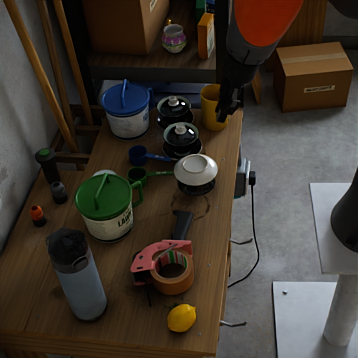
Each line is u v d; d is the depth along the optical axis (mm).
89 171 1492
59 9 1456
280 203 2480
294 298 2123
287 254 2283
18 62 1375
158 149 1533
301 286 2158
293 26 2975
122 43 1651
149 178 1456
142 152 1512
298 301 2113
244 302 2141
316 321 2049
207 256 1267
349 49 3278
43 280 1254
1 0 1267
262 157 2694
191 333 1135
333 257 1442
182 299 1192
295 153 2697
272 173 2614
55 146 1603
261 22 977
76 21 1537
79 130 1658
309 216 2415
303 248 2298
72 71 1602
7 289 1244
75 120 1819
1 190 1332
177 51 1665
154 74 1638
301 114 2898
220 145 1526
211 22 1587
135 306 1189
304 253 2280
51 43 1446
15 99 1373
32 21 1439
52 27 1574
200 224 1335
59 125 1488
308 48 2884
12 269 1282
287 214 2432
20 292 1236
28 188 1486
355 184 1382
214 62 1617
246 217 2437
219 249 1278
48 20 1408
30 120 1469
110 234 1284
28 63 1433
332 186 1616
